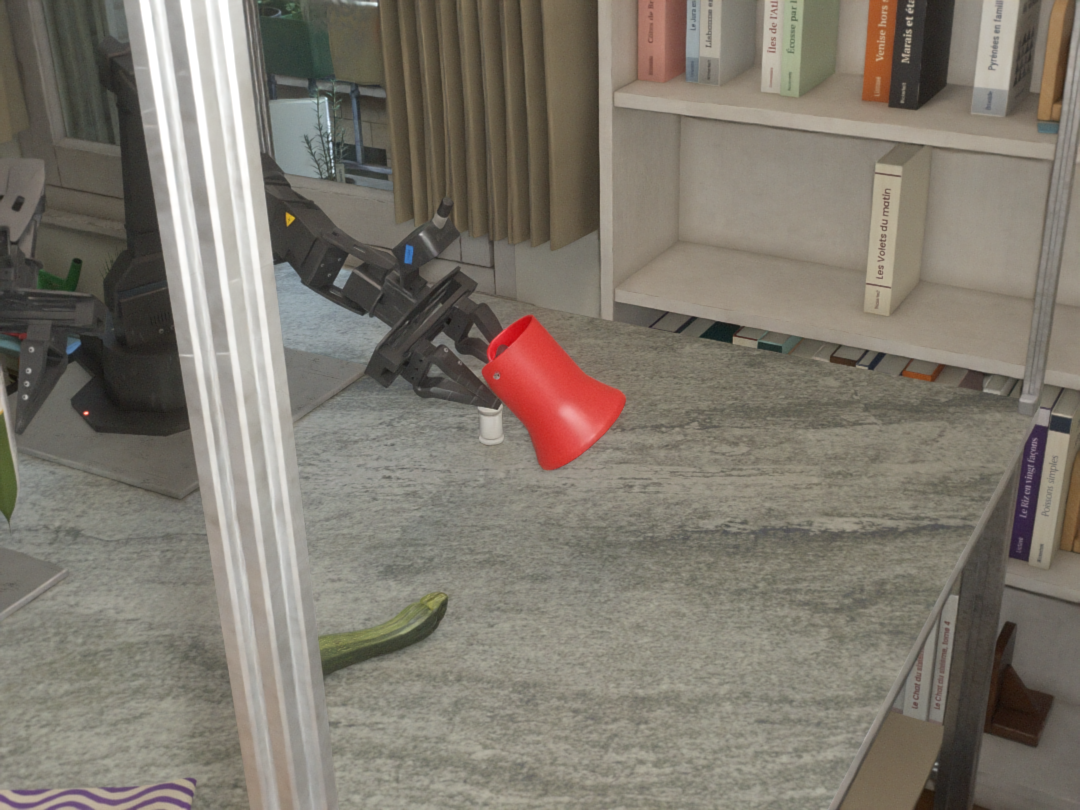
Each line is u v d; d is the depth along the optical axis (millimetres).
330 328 1920
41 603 1362
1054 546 1906
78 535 1469
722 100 1850
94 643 1303
